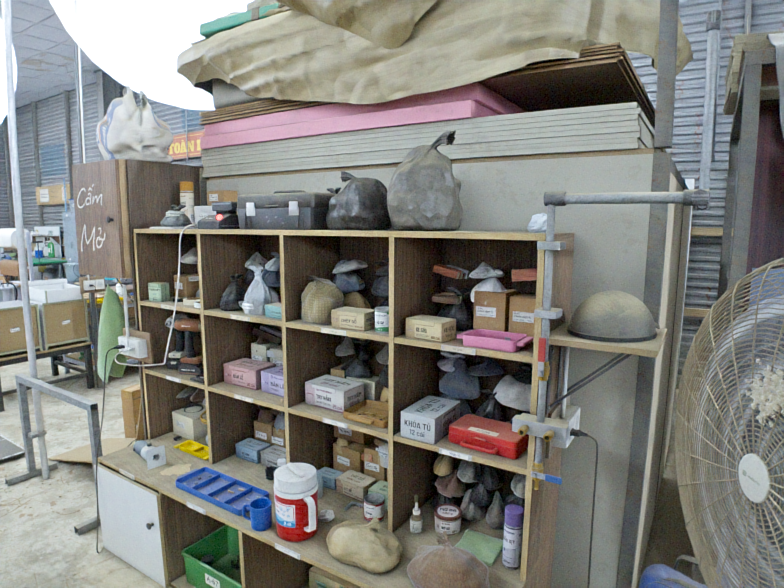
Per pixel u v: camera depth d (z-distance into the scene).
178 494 2.056
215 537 2.299
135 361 5.200
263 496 2.002
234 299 2.186
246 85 2.347
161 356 2.599
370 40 1.958
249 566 1.883
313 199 1.892
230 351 2.363
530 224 1.612
